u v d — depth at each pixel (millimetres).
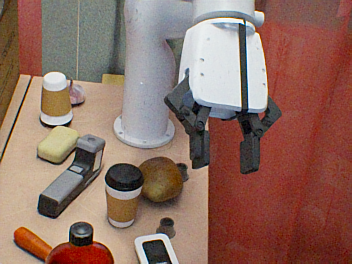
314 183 2008
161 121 1486
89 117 1559
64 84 1470
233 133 1885
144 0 1338
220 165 1948
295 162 1818
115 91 1651
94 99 1617
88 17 1872
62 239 1258
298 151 1800
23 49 1718
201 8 877
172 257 1212
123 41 1908
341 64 1800
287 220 1934
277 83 1709
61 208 1301
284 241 1982
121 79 1920
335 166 1964
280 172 1831
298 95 1706
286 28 1634
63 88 1471
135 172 1256
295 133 1766
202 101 842
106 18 1872
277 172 1832
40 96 1605
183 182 1415
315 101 1725
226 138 1899
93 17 1872
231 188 1972
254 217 1932
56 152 1403
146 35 1355
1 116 1488
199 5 881
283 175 1836
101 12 1863
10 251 1223
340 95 1852
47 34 1905
